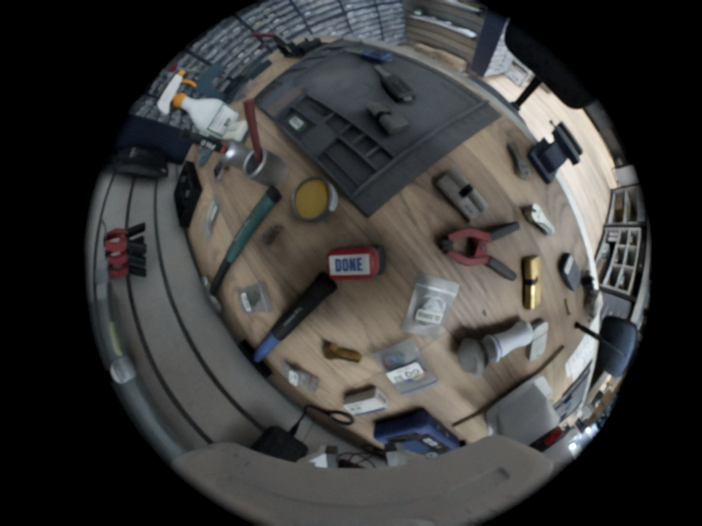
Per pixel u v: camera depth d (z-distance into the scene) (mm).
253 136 125
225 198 237
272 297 234
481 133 149
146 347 78
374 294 203
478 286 178
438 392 203
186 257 255
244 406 177
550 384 146
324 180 175
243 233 211
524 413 119
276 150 206
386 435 190
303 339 232
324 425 264
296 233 213
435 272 186
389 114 159
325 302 216
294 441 150
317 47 152
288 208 211
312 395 250
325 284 193
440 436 174
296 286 222
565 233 136
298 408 267
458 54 494
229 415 139
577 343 134
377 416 230
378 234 193
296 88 168
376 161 180
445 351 194
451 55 529
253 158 169
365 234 196
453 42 380
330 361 228
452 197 164
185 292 215
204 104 115
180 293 202
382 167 173
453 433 209
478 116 142
